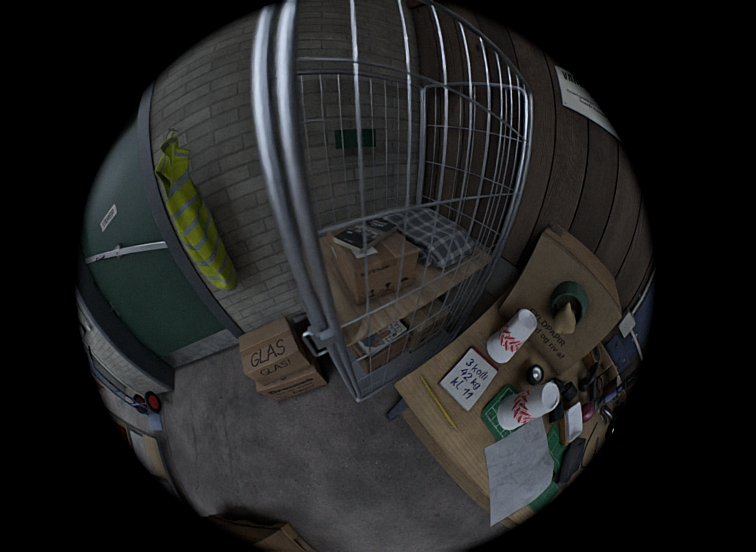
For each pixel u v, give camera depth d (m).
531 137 0.295
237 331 0.961
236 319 0.925
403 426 0.906
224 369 1.153
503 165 0.508
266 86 0.083
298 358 0.868
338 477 0.636
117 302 0.364
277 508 0.339
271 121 0.114
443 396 0.335
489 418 0.265
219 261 0.558
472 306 0.911
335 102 0.523
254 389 1.069
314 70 0.369
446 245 0.637
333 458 0.744
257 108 0.096
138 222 0.388
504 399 0.284
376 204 0.979
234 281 0.696
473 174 0.616
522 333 0.296
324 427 0.912
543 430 0.176
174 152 0.239
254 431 0.813
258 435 0.796
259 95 0.086
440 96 0.539
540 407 0.158
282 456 0.710
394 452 0.771
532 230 0.515
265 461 0.649
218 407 0.881
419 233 0.693
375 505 0.459
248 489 0.405
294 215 0.785
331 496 0.512
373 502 0.480
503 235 0.611
